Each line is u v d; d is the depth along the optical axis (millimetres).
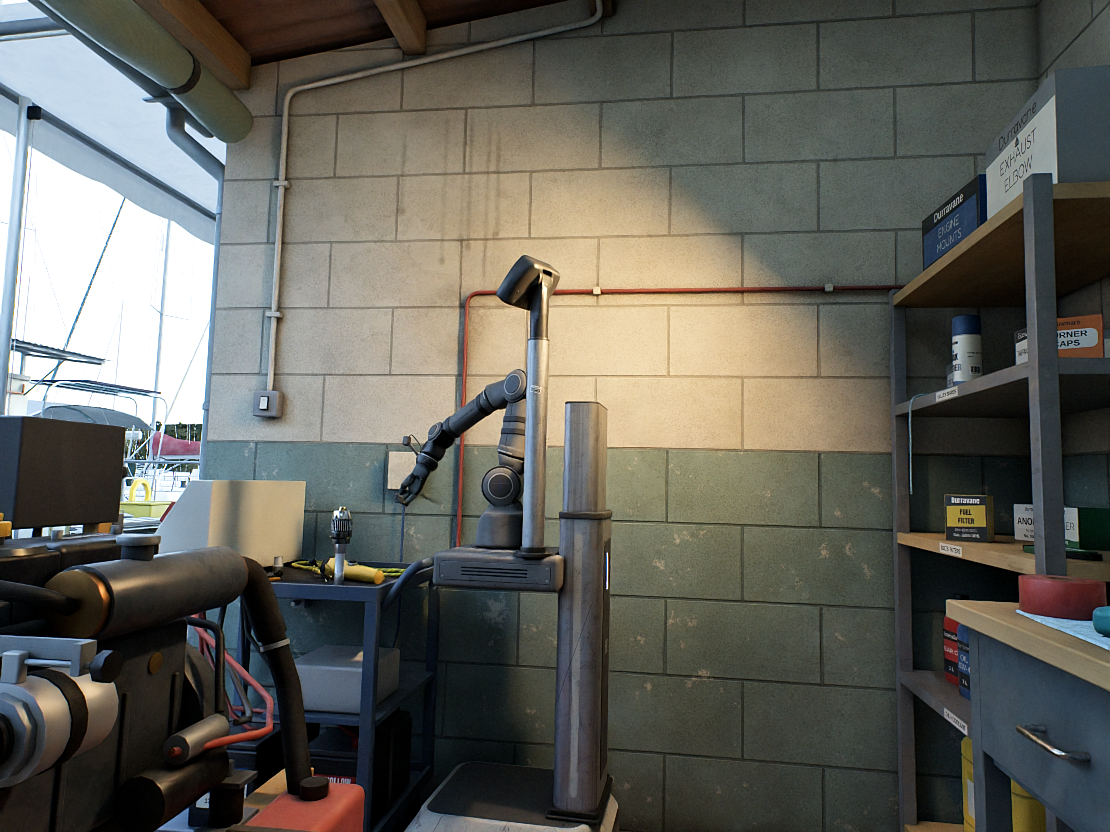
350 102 2534
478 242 2424
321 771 1826
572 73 2434
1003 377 1463
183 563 1200
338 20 2500
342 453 2421
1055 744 946
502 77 2466
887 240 2246
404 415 2404
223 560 1302
